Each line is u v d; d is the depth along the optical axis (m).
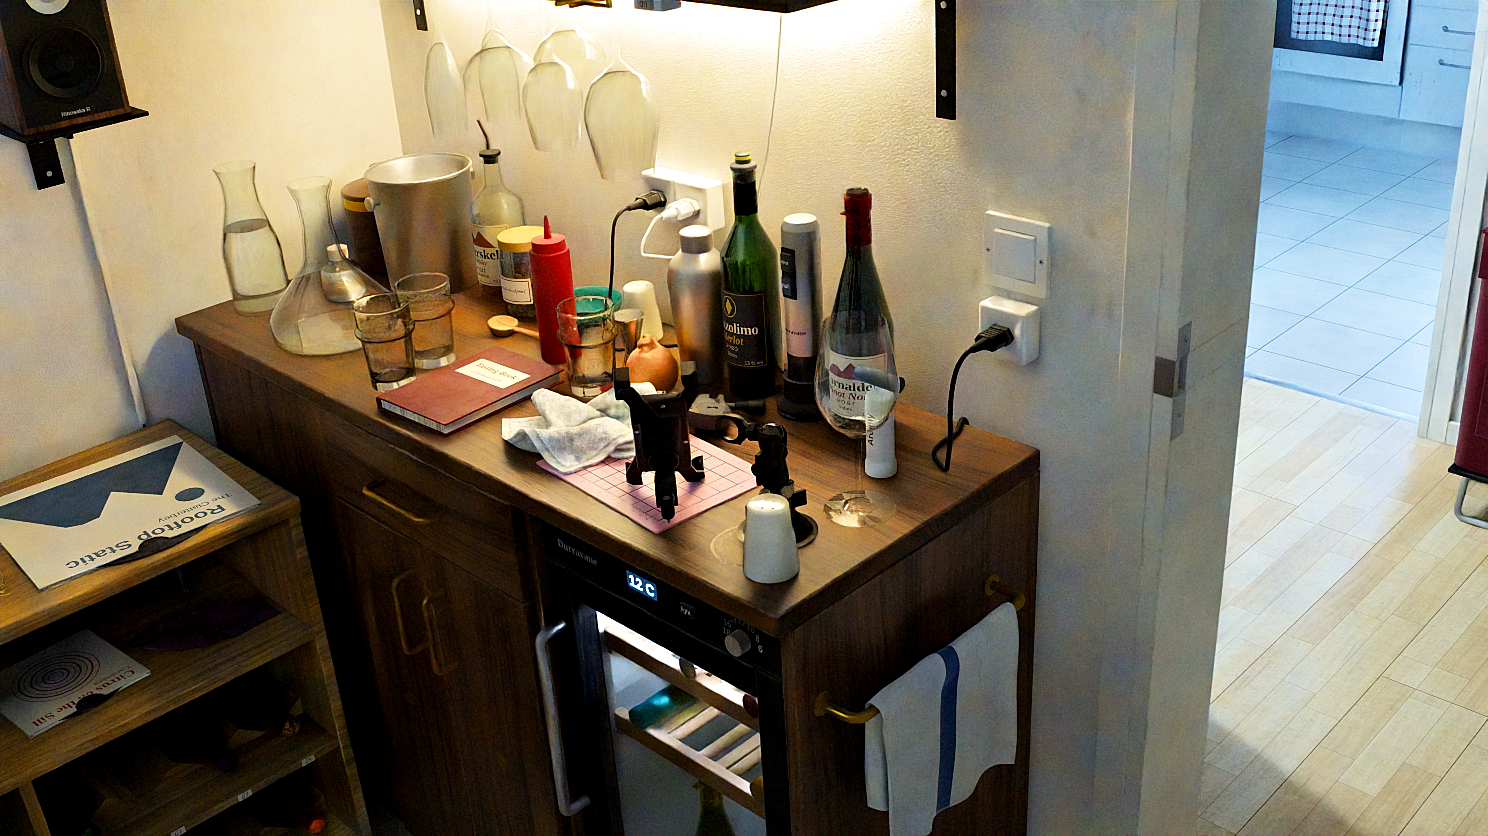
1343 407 3.726
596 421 1.830
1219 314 1.614
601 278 2.269
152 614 2.228
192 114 2.260
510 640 1.876
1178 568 1.718
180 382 2.367
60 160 2.132
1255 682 2.727
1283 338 4.135
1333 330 4.166
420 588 2.011
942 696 1.617
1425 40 5.390
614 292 2.170
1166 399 1.592
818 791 1.594
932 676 1.583
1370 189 5.287
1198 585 1.775
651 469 1.682
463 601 1.932
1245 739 2.581
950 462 1.723
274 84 2.345
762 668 1.554
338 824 2.380
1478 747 2.516
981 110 1.649
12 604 1.856
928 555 1.624
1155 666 1.748
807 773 1.569
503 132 2.317
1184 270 1.525
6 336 2.144
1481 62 3.146
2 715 2.007
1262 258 4.713
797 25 1.799
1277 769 2.503
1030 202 1.646
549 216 2.309
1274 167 5.582
